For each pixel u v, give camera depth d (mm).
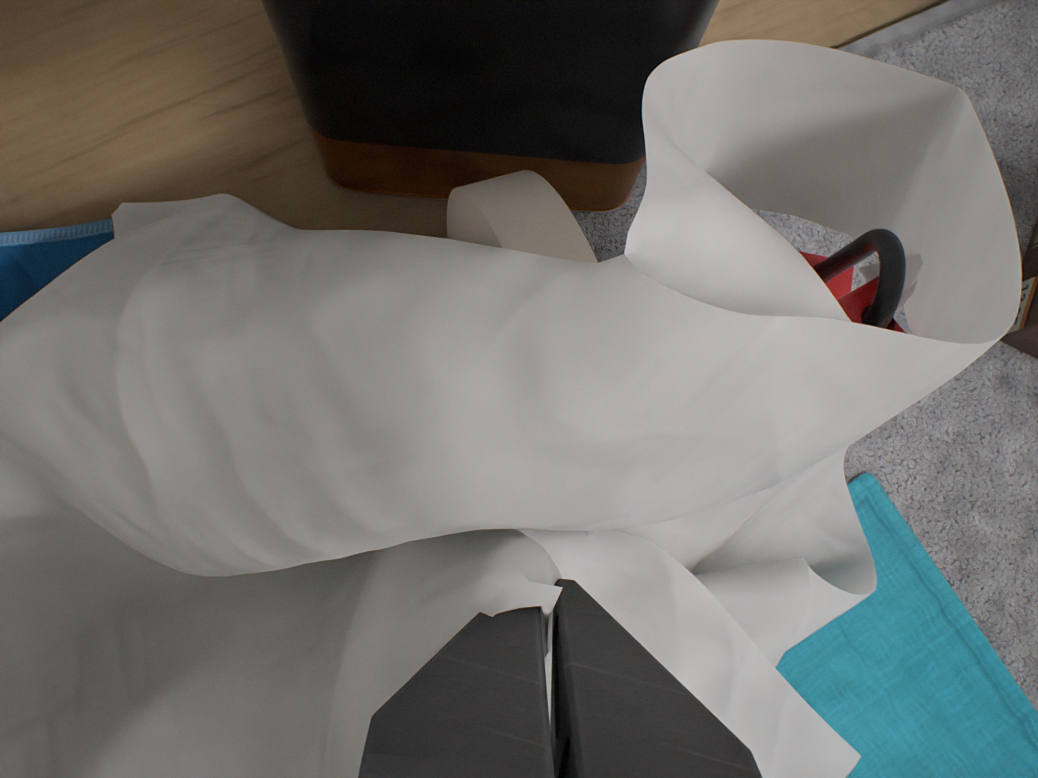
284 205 299
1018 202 328
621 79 219
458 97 233
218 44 306
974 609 301
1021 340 309
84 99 297
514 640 149
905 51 332
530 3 191
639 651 150
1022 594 304
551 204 198
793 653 290
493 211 198
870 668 292
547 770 118
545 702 134
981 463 310
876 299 221
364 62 219
